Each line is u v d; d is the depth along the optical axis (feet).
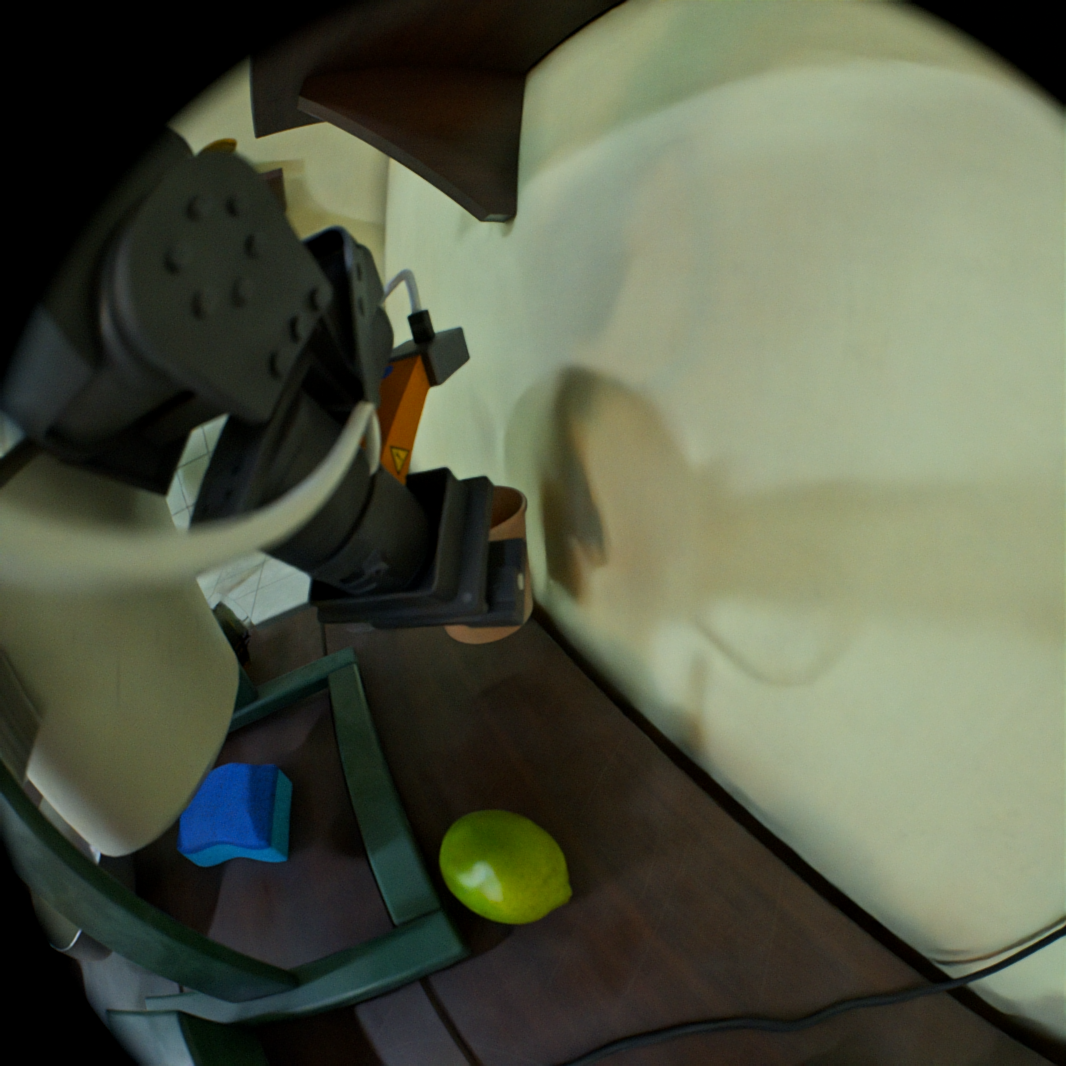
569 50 0.268
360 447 0.416
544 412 0.914
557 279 0.680
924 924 0.464
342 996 0.323
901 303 0.275
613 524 0.852
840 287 0.318
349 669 0.916
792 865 0.744
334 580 0.455
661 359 0.574
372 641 1.137
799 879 0.620
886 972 0.428
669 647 0.846
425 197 1.073
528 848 0.527
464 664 1.081
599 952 0.523
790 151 0.245
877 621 0.451
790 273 0.353
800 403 0.430
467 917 0.552
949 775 0.405
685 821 0.738
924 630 0.399
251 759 0.722
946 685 0.389
